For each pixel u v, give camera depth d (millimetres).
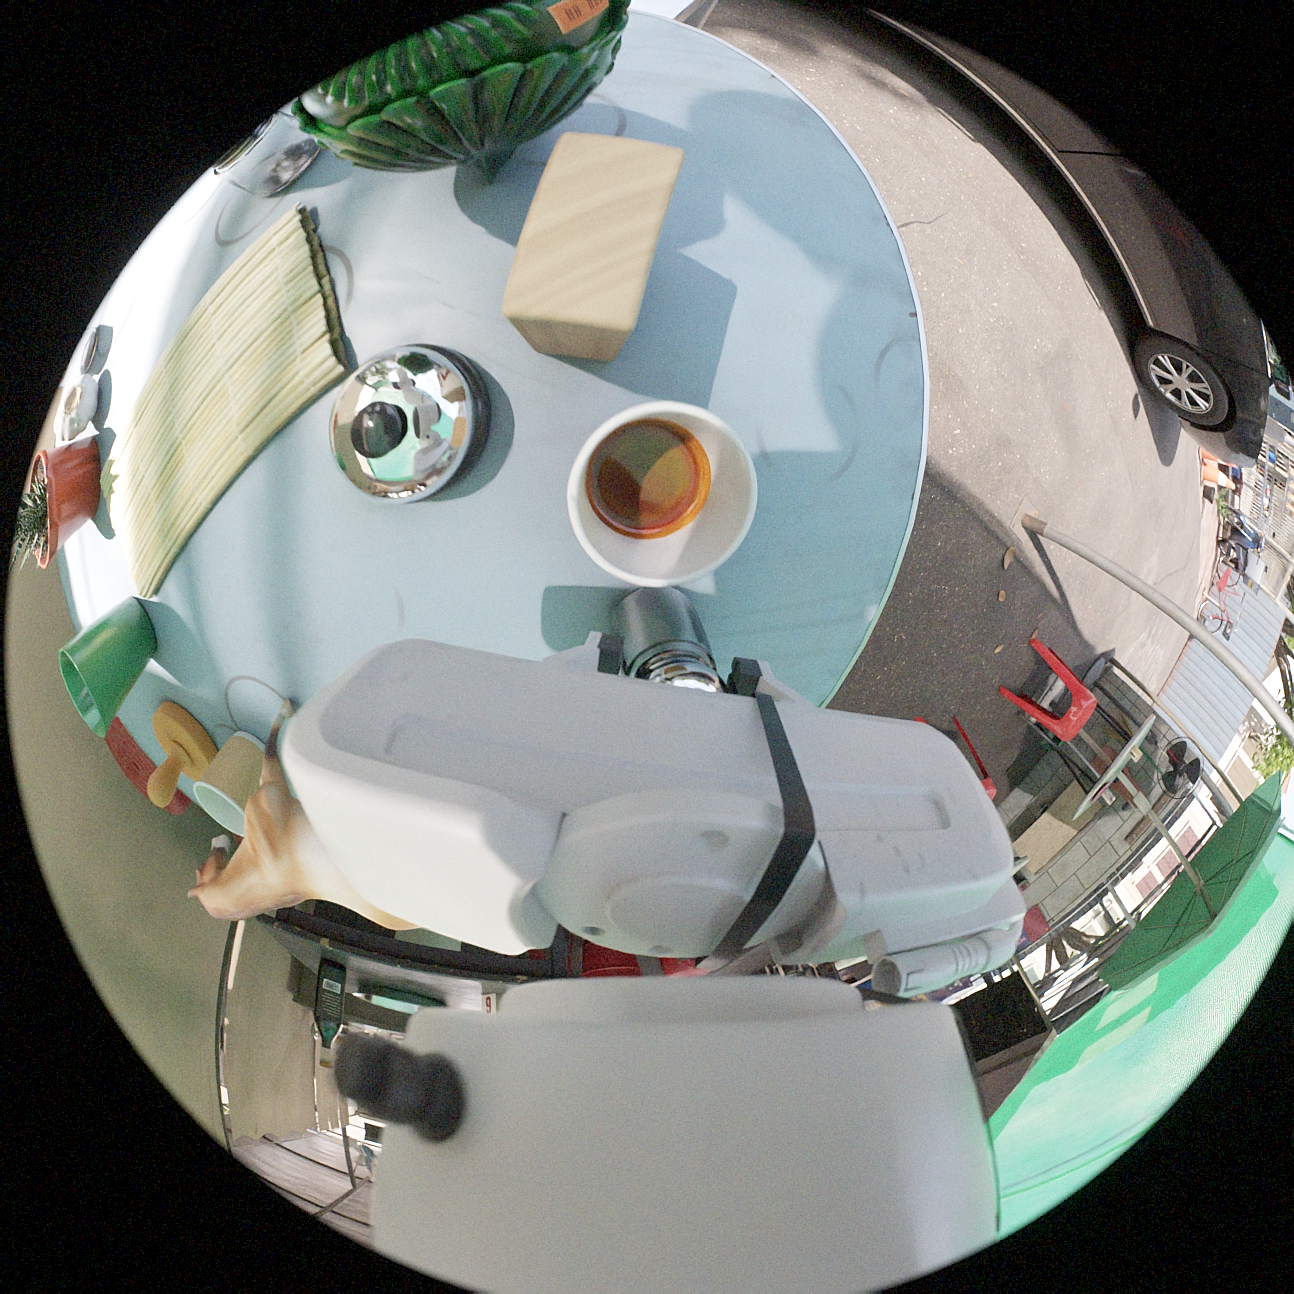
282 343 87
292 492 134
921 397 175
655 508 170
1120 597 1675
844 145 80
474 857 56
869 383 168
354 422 100
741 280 132
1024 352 767
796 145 83
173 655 143
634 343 143
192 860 549
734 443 118
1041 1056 1075
